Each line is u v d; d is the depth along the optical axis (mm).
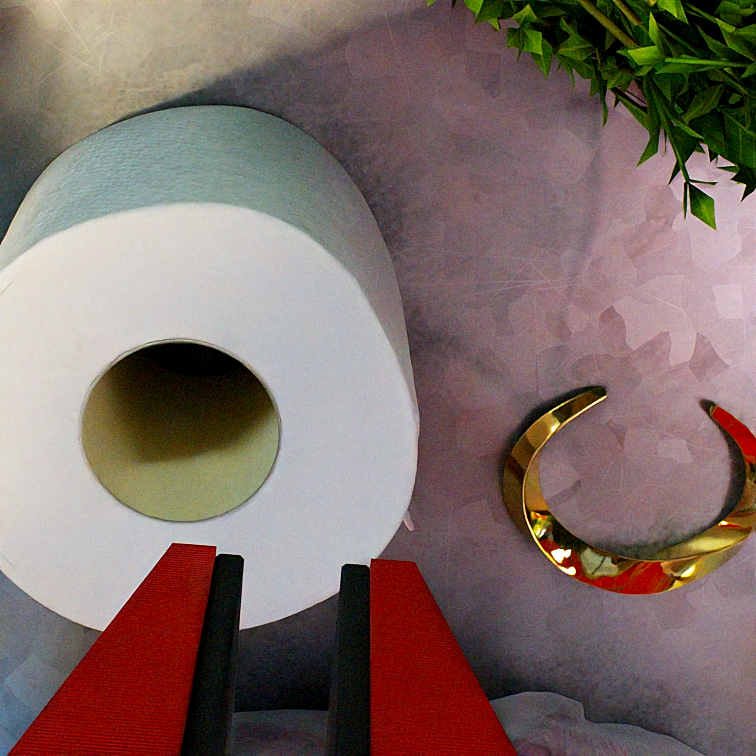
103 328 439
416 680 120
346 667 123
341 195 495
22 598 570
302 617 575
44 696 582
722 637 582
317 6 511
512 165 528
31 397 445
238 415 511
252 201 437
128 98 518
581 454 559
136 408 507
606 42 389
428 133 524
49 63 514
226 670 121
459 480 561
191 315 439
